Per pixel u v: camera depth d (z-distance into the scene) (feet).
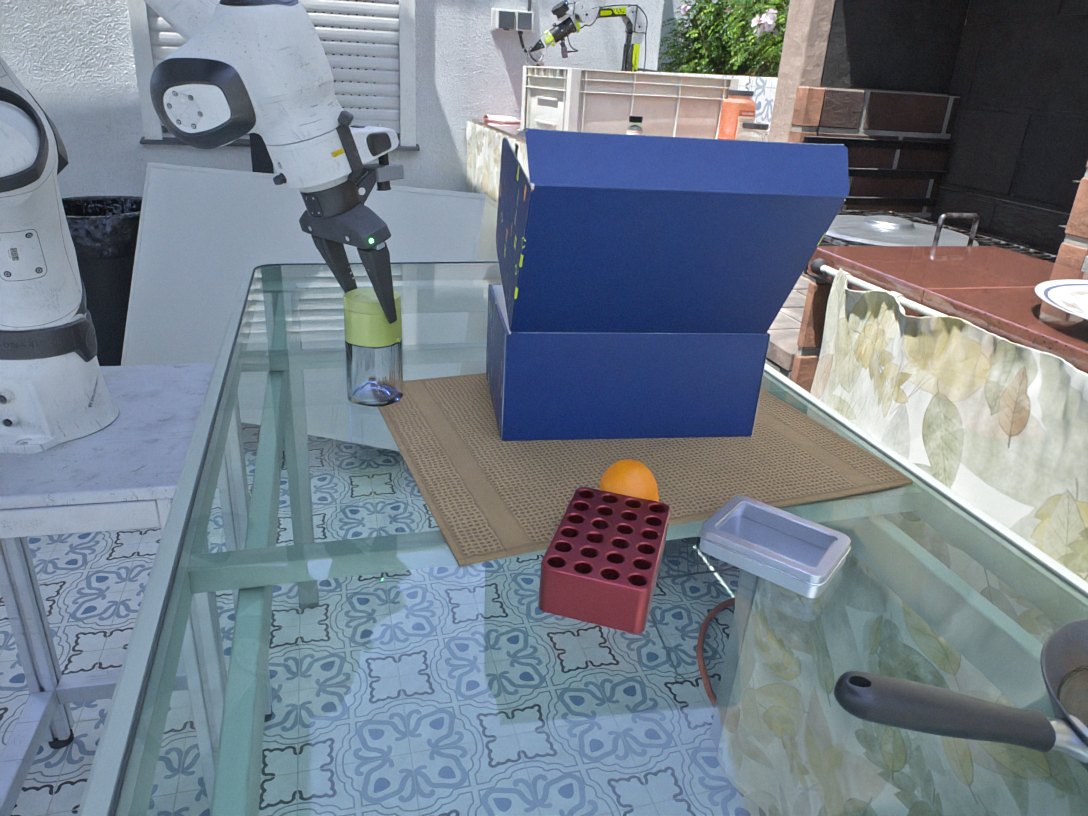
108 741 1.501
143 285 7.922
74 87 9.402
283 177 2.549
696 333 2.756
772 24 9.076
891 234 4.793
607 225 2.265
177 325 7.828
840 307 3.197
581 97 7.569
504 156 2.368
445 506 2.374
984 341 2.516
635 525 2.087
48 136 2.757
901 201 6.461
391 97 10.372
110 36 9.294
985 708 1.481
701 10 11.236
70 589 5.781
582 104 7.594
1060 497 2.305
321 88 2.428
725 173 2.212
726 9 10.610
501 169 2.442
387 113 10.429
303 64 2.358
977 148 6.122
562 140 2.148
